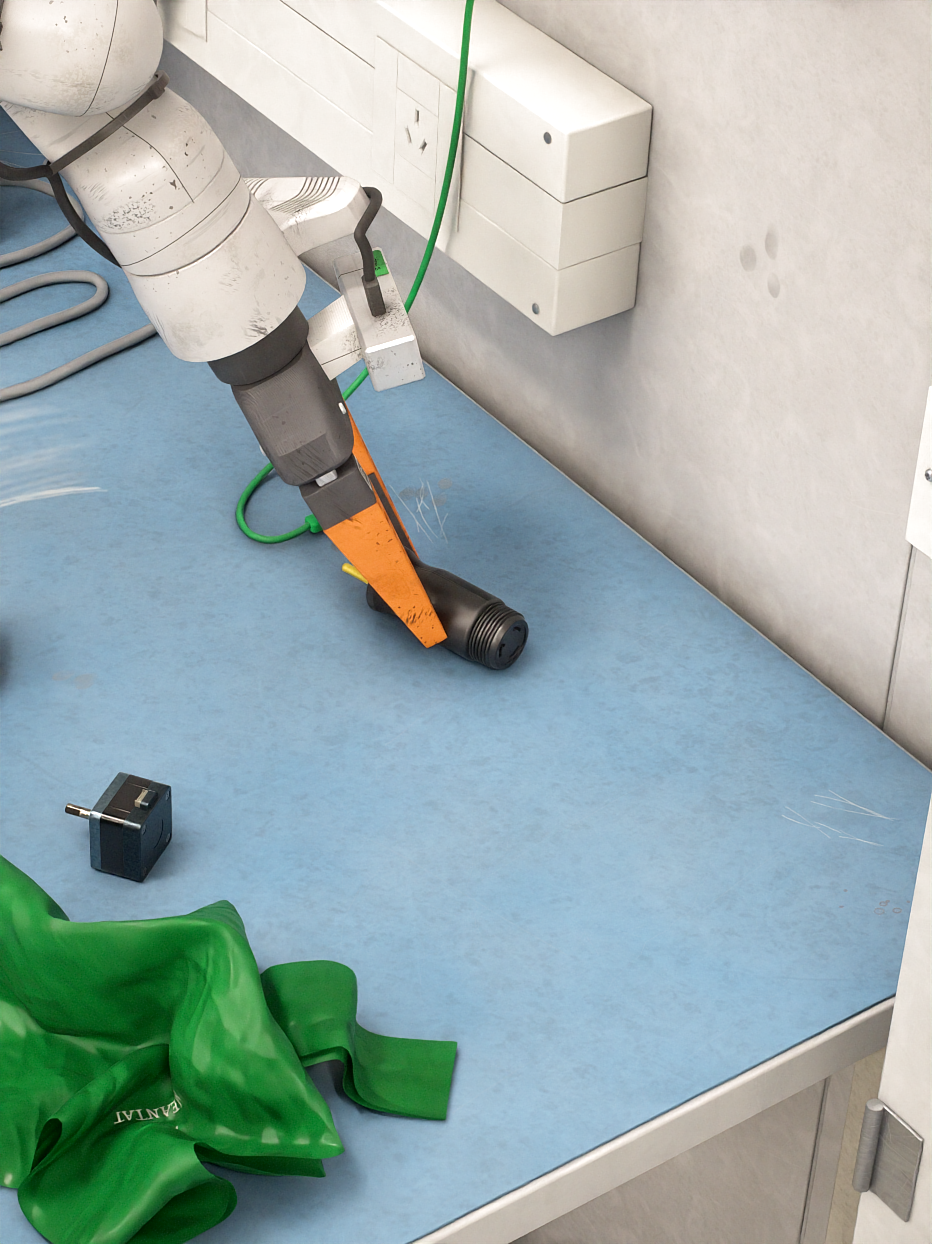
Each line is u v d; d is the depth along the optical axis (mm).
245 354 1513
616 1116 1387
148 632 1640
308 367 1521
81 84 1386
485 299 1803
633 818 1543
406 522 1727
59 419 1789
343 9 1718
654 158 1625
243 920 1474
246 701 1600
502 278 1677
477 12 1682
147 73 1404
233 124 1976
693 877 1511
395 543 1564
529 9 1673
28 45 1372
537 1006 1438
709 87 1568
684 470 1696
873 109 1472
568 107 1604
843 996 1452
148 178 1440
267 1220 1330
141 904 1479
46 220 1959
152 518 1719
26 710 1586
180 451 1770
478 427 1802
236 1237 1322
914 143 1456
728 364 1632
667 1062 1414
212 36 1846
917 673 1587
